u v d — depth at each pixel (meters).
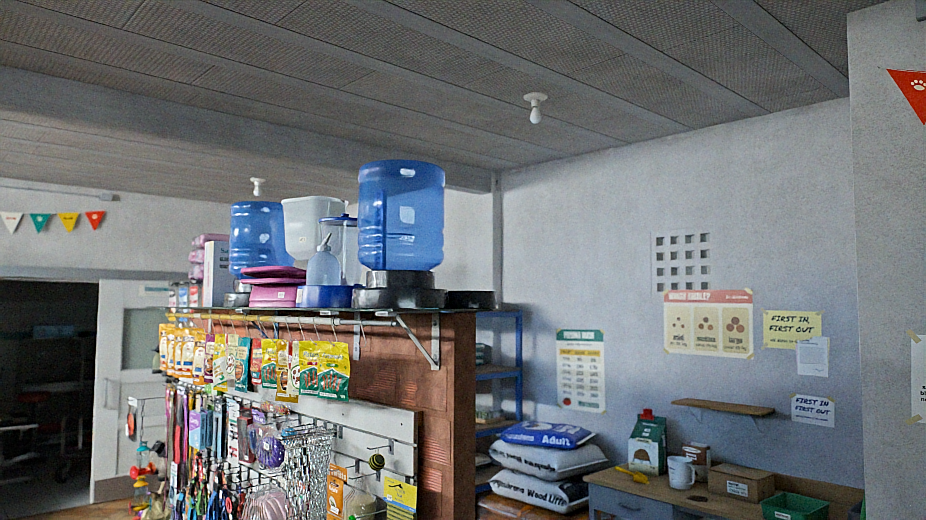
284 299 2.248
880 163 2.216
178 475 3.244
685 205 3.870
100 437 5.763
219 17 2.362
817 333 3.277
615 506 3.458
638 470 3.704
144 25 2.439
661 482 3.499
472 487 1.865
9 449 7.851
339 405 2.216
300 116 3.598
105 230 5.915
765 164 3.521
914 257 2.128
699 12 2.314
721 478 3.270
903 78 2.160
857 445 3.119
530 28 2.452
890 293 2.174
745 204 3.594
